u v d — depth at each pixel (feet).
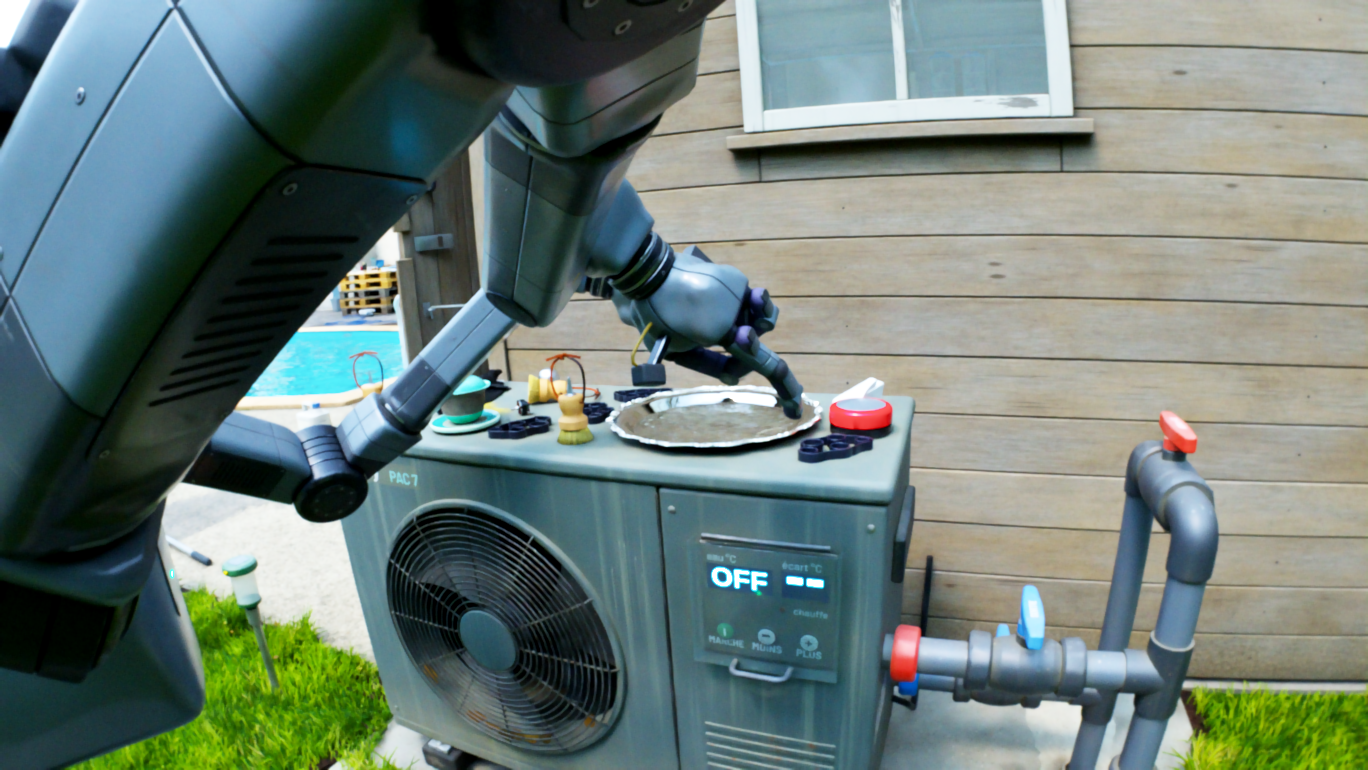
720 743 3.076
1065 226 3.818
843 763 2.833
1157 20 3.291
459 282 6.069
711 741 3.094
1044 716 4.023
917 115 3.950
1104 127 3.585
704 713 3.067
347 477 2.702
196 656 1.380
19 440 0.441
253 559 4.610
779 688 2.870
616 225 1.745
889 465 2.649
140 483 0.604
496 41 0.379
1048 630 4.384
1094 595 4.202
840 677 2.739
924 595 4.632
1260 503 3.614
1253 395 3.528
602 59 0.496
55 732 0.993
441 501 3.390
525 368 5.633
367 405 2.796
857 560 2.594
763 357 1.945
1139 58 3.396
